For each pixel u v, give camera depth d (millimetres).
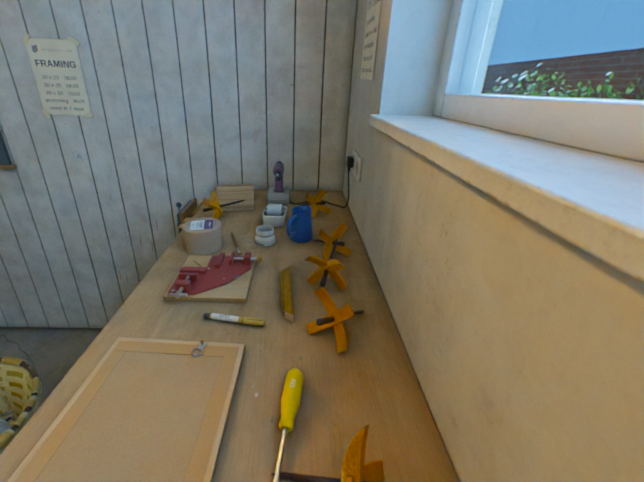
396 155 707
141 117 1409
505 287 331
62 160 1493
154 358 569
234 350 588
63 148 1471
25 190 1556
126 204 1573
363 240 1039
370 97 975
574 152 388
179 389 512
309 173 1493
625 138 353
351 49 1289
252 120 1405
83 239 1655
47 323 1881
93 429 453
